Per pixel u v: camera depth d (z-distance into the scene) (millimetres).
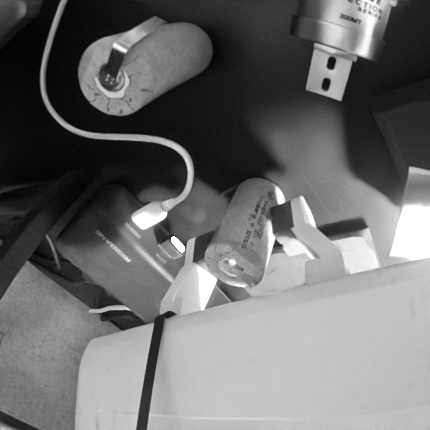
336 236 129
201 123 104
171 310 120
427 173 62
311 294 75
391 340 58
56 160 145
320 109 80
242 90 84
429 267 56
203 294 135
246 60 72
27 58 76
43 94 96
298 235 94
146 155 128
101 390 122
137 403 104
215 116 99
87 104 104
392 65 52
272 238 113
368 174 96
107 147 129
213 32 64
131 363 113
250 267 107
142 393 94
